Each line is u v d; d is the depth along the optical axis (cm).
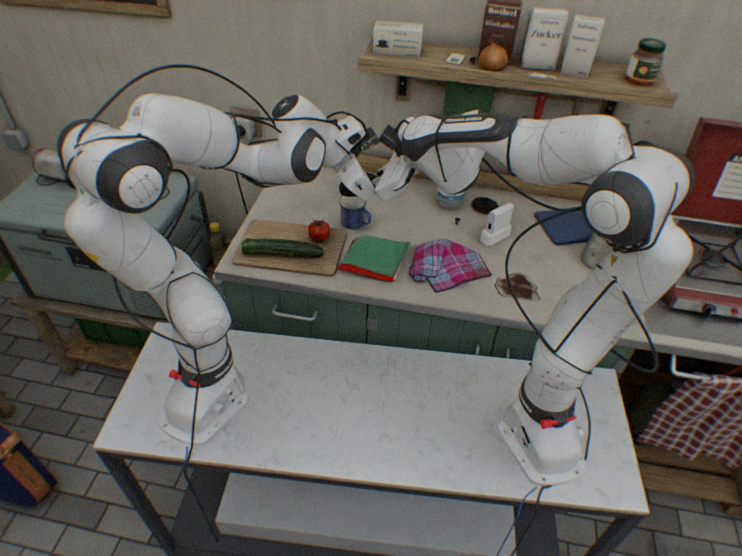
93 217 86.0
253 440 125.6
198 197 196.1
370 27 159.6
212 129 92.9
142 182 81.3
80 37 179.9
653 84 142.9
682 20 142.1
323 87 175.7
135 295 186.5
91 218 86.0
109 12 171.9
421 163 108.8
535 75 143.1
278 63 173.0
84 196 87.0
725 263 152.3
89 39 179.8
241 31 168.0
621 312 91.6
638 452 203.1
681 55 148.0
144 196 82.6
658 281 85.1
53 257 181.3
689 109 157.5
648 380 226.6
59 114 203.7
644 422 201.7
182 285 106.3
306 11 160.0
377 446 125.4
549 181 93.2
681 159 84.9
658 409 155.1
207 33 170.6
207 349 116.0
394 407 132.8
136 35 175.6
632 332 142.1
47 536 183.3
